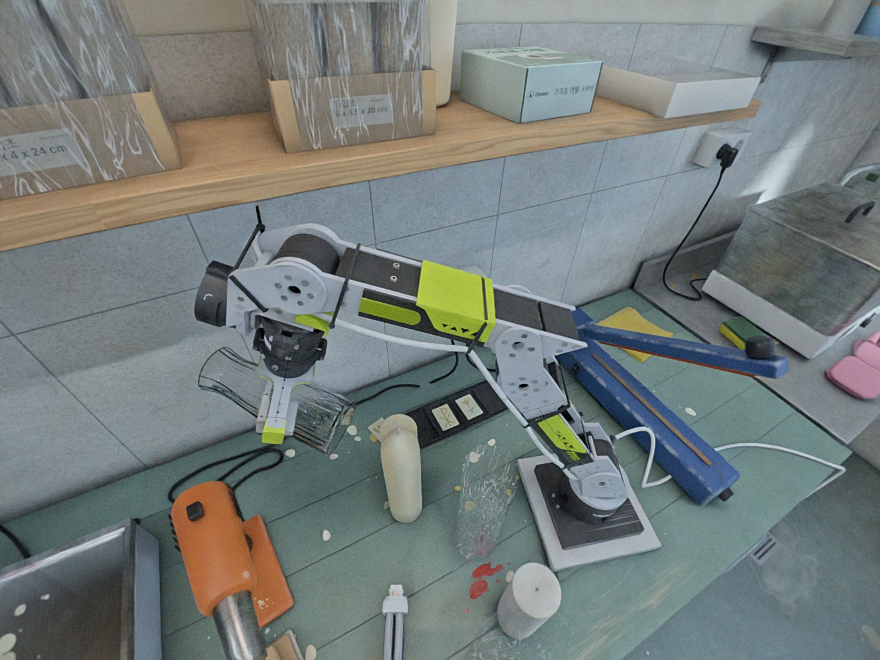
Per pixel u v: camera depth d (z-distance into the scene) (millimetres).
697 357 622
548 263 922
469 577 596
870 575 1352
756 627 1239
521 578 467
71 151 286
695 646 1203
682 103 492
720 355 586
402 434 508
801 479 725
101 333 534
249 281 328
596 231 934
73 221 284
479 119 458
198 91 424
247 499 673
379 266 364
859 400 868
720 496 663
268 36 311
